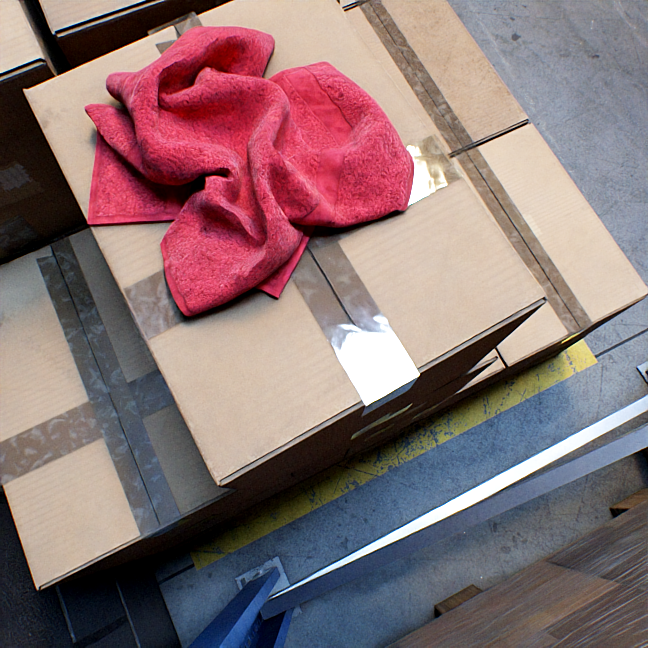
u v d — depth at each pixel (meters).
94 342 0.716
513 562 1.263
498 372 0.982
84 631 0.853
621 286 1.020
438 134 1.108
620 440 0.804
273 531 1.280
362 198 0.468
